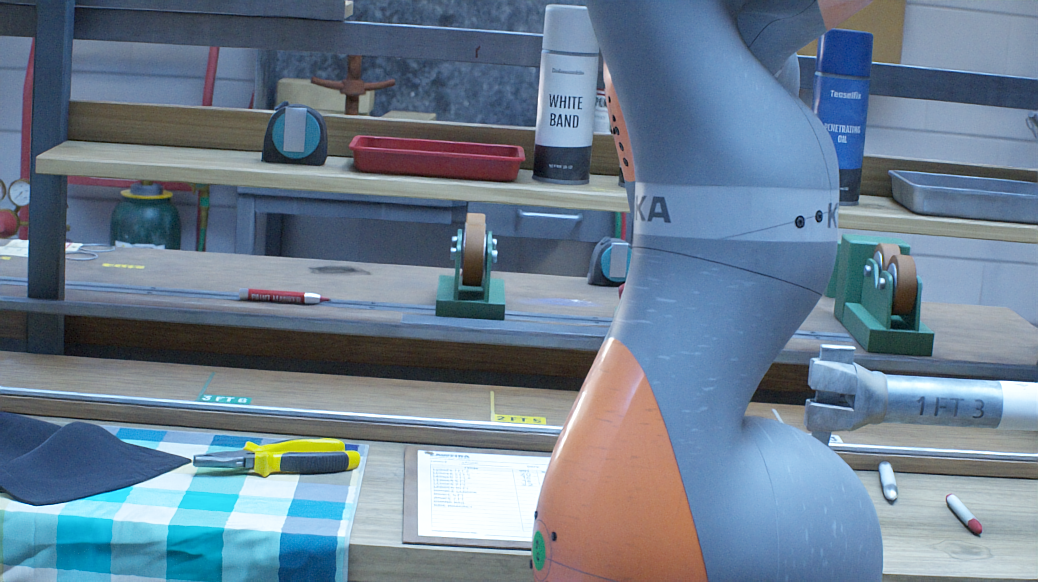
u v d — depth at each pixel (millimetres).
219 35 2142
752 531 1109
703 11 1116
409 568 1648
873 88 2171
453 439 1971
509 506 1764
